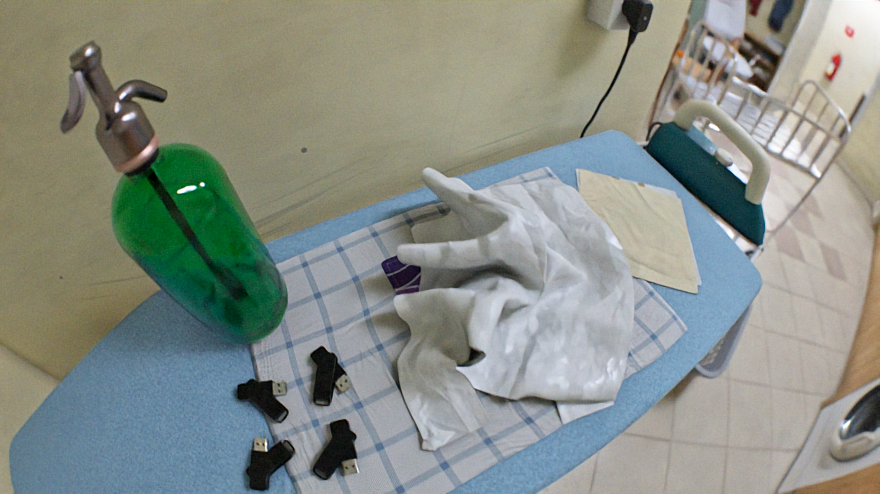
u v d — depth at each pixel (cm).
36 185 22.7
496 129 50.5
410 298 32.6
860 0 145.2
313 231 43.4
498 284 32.5
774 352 115.9
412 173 49.7
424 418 30.5
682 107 49.7
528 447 28.9
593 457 99.9
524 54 41.9
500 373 32.5
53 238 27.5
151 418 28.3
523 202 44.2
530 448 28.9
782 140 110.5
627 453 99.4
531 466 27.8
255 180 38.5
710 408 105.4
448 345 31.3
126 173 18.2
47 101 18.9
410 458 28.4
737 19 193.4
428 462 28.2
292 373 32.7
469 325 27.8
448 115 44.7
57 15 14.7
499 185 48.4
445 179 37.0
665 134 52.4
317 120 36.8
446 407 31.0
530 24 38.6
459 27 35.4
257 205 41.2
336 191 45.8
